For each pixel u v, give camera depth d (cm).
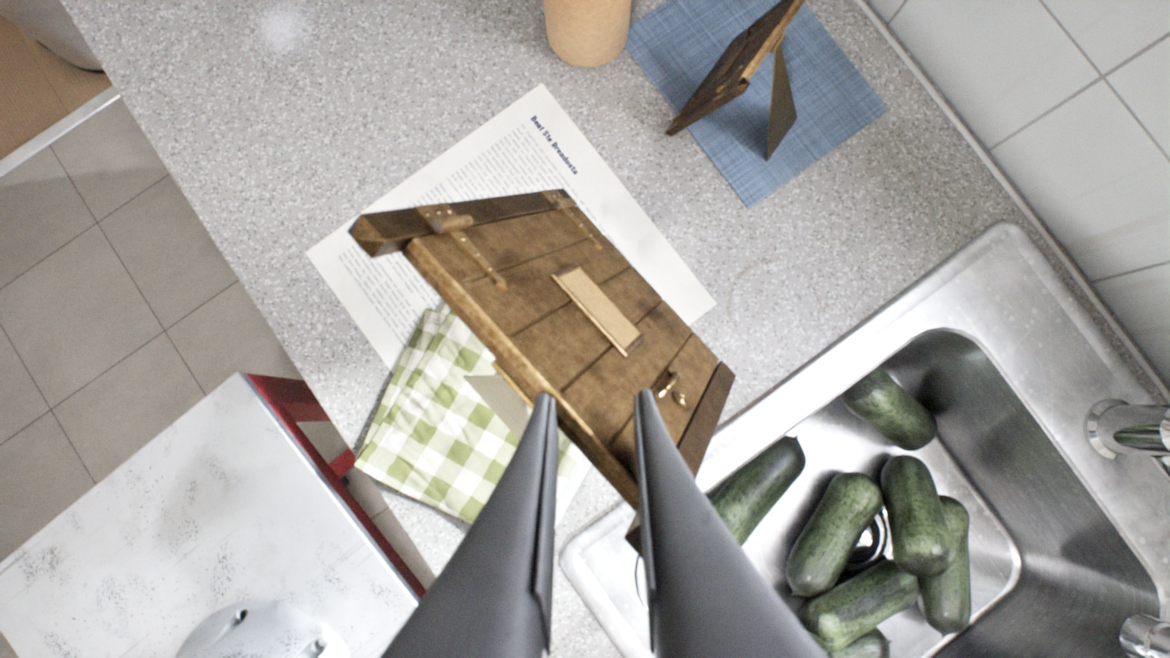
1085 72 48.3
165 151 60.4
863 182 60.8
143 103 60.9
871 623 67.2
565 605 56.4
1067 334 59.2
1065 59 49.1
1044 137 55.0
